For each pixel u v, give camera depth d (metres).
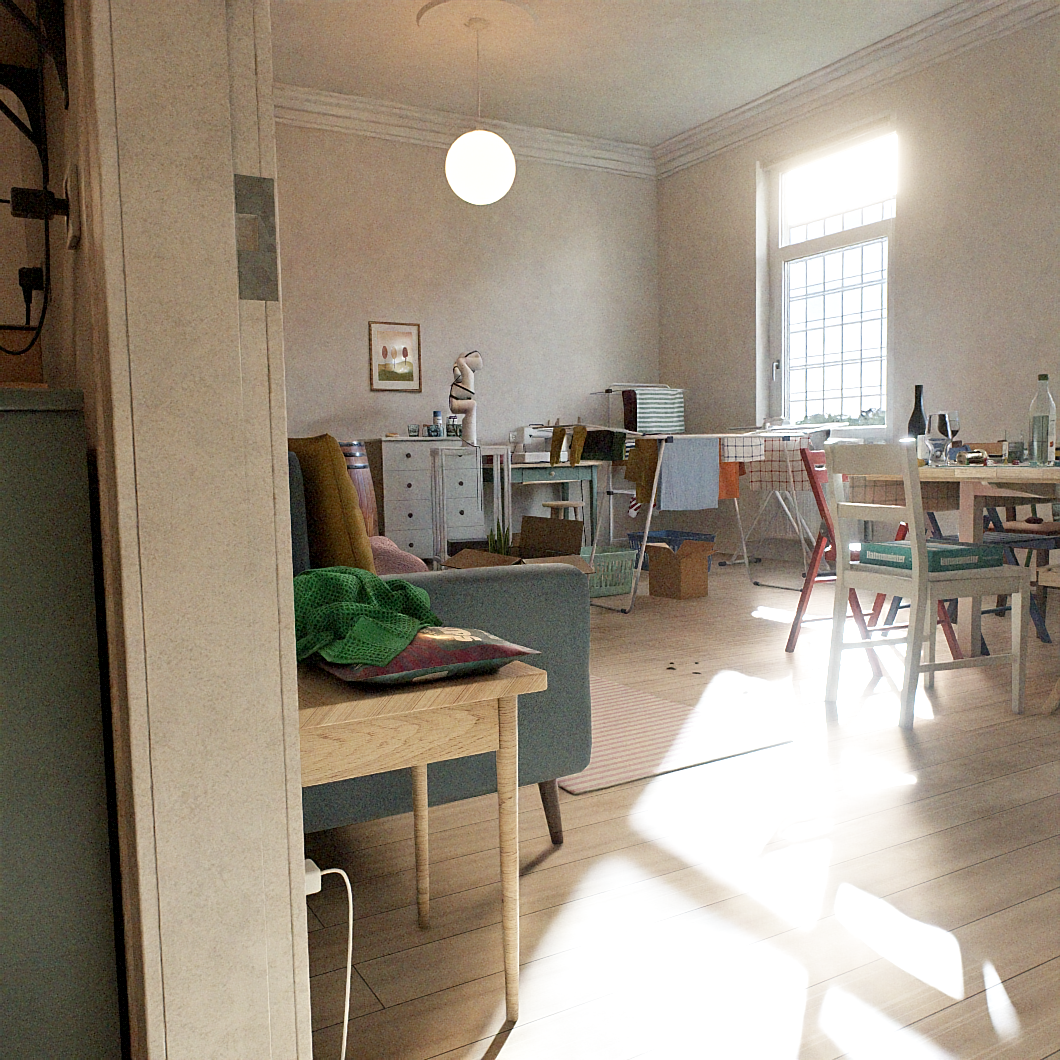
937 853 1.961
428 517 6.798
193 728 0.862
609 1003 1.452
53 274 1.462
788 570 6.523
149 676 0.841
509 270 7.536
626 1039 1.362
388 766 1.283
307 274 6.753
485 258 7.427
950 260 5.794
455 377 6.919
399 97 6.700
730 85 6.601
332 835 2.117
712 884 1.842
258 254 0.876
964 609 3.754
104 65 0.794
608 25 5.632
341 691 1.267
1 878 0.962
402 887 1.855
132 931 0.906
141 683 0.838
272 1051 0.929
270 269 0.882
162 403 0.832
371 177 6.939
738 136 7.236
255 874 0.898
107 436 0.850
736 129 7.195
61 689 0.978
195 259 0.838
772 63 6.237
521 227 7.565
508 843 1.382
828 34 5.815
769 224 7.254
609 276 7.999
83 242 1.074
